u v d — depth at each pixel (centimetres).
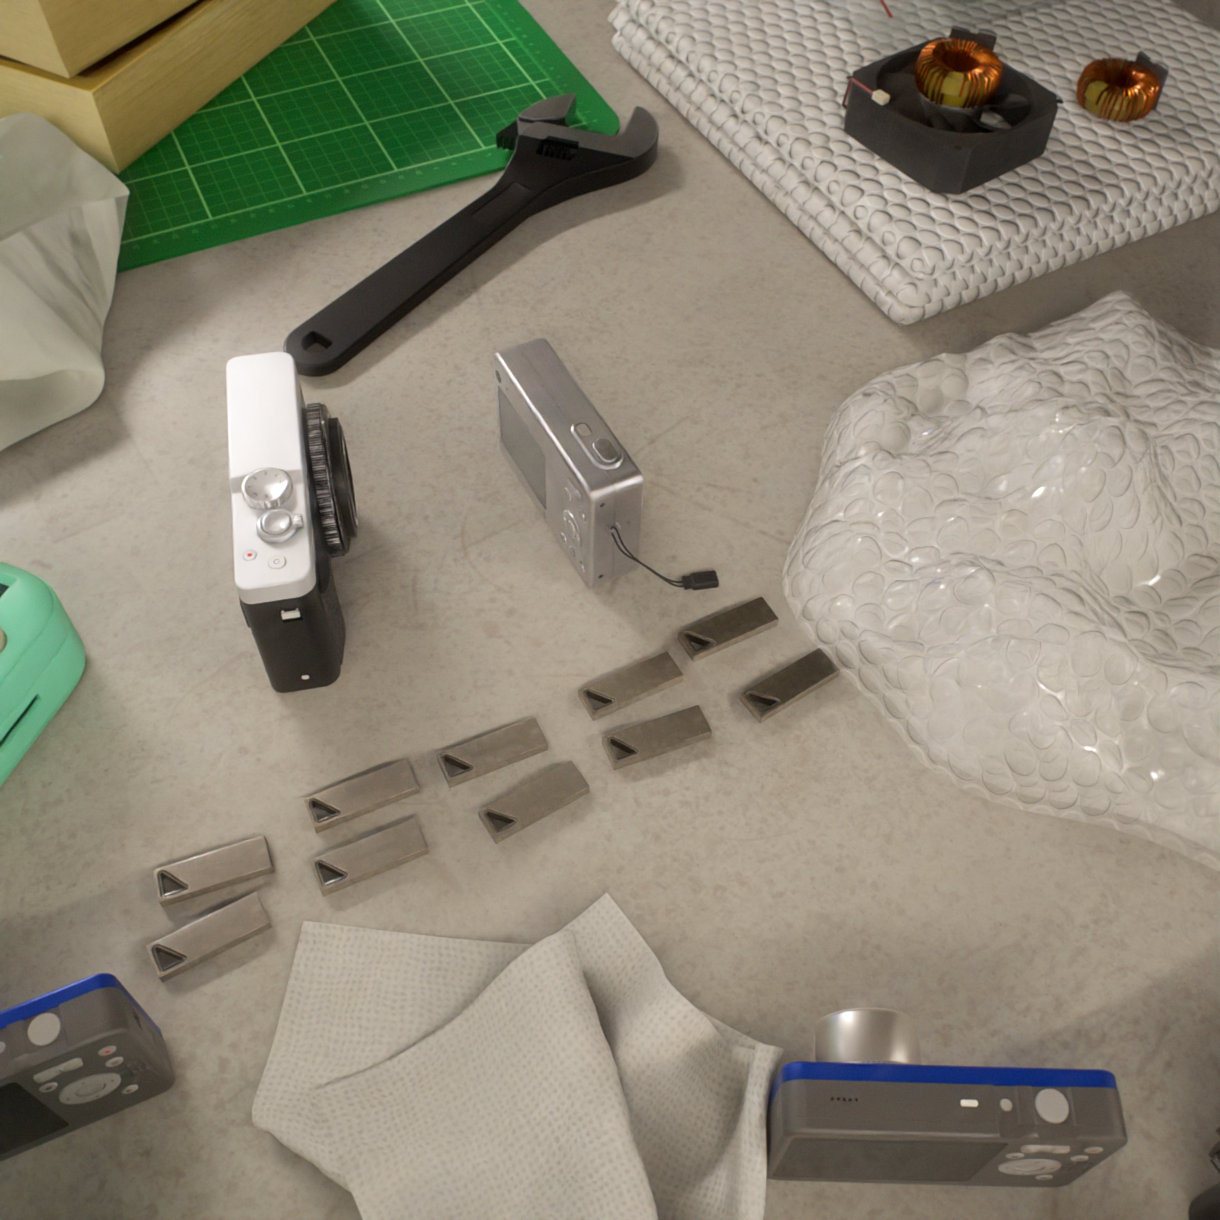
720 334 58.4
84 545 50.0
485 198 62.3
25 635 42.2
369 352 57.2
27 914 40.6
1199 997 39.7
